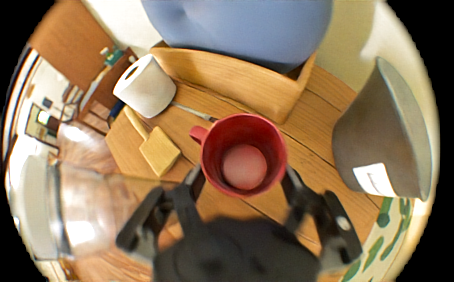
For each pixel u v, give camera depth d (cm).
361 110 9.1
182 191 8.6
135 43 70.6
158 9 10.9
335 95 20.6
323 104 20.6
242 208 18.2
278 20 7.5
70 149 187.2
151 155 21.1
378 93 5.2
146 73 17.7
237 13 8.7
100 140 149.7
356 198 13.7
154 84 20.3
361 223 11.3
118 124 29.6
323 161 17.7
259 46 12.1
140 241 5.1
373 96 6.2
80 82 73.9
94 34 51.8
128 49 71.1
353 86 20.3
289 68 14.4
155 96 21.9
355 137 10.8
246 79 16.4
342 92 20.4
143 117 27.8
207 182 20.4
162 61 24.9
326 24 5.6
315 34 7.3
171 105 26.9
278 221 16.5
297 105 21.6
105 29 57.8
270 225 5.6
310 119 20.3
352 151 11.6
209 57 16.2
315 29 6.6
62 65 38.1
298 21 6.6
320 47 19.8
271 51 12.0
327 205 5.7
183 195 8.2
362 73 14.8
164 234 93.0
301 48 9.8
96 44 63.5
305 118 20.5
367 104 7.7
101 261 84.9
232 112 23.5
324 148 18.2
